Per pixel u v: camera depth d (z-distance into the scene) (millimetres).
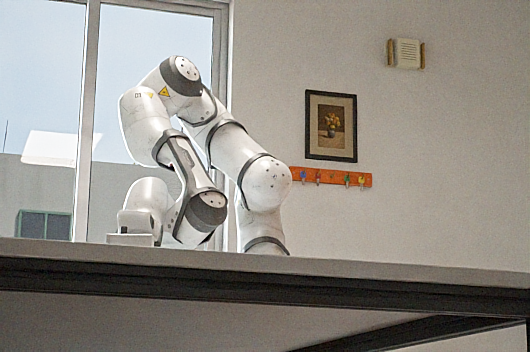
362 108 4054
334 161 3971
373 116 4060
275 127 3934
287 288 1426
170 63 2444
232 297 1393
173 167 2358
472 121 4180
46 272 1341
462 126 4162
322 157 3941
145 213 2118
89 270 1349
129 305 1777
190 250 1381
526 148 4223
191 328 2120
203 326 2080
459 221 4064
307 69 4025
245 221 2556
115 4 3945
